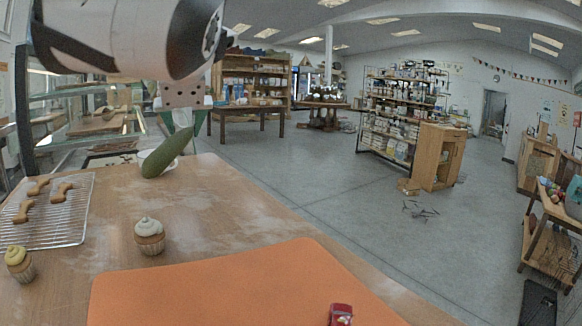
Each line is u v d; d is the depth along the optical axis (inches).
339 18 267.06
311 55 456.53
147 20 5.23
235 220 18.23
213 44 7.78
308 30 321.71
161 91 12.53
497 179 114.28
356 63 478.57
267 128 250.45
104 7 4.90
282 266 13.19
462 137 96.61
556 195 32.25
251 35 355.66
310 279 12.08
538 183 48.70
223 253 14.32
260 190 23.72
